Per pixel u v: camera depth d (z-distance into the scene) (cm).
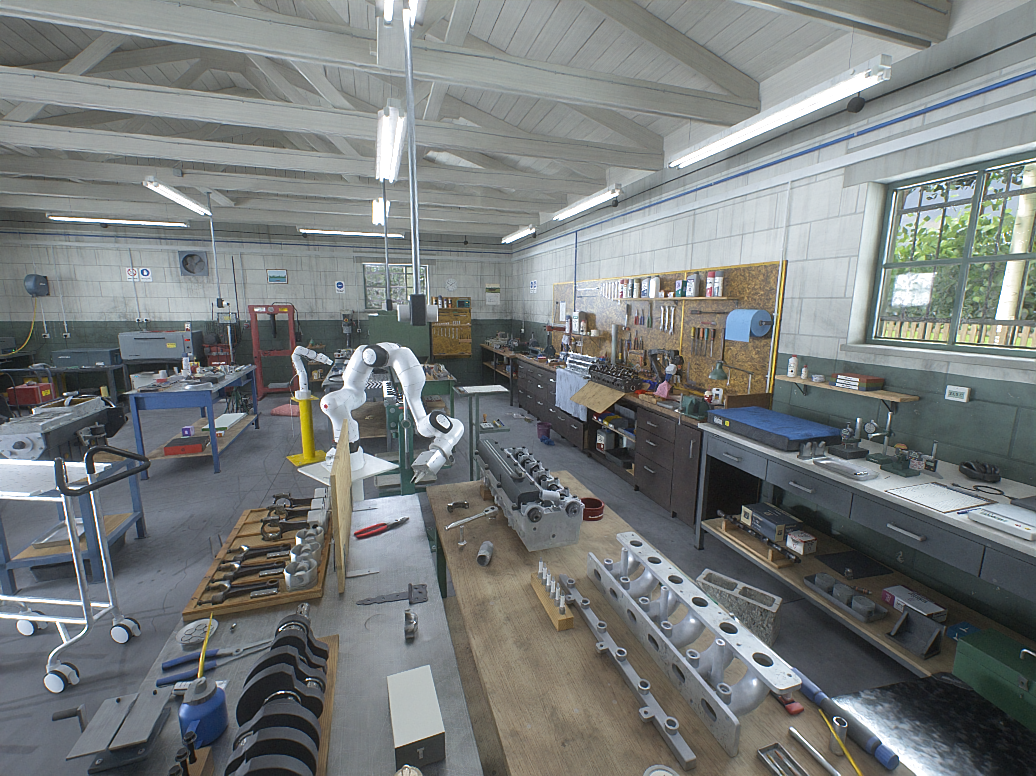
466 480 440.1
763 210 337.9
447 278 905.8
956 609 224.6
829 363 294.8
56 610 251.9
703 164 394.8
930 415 242.3
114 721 85.6
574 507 143.0
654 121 427.2
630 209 508.7
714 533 302.9
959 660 178.9
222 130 721.4
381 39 231.4
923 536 184.3
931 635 198.0
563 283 689.8
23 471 210.6
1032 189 218.4
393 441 561.3
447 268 902.3
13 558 266.4
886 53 255.5
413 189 170.4
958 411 230.5
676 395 410.7
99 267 732.6
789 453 246.5
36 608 253.4
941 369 236.7
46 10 211.1
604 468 474.8
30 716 187.8
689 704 93.6
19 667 212.7
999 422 215.5
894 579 248.8
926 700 157.6
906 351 249.8
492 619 118.6
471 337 941.6
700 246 404.0
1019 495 193.9
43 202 667.7
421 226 836.0
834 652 225.6
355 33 250.5
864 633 210.6
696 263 410.1
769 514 300.6
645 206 472.8
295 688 84.3
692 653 98.0
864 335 286.7
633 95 305.9
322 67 514.0
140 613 250.0
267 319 819.8
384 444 549.3
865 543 278.6
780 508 336.8
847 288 281.2
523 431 609.1
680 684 96.2
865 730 84.9
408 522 176.7
